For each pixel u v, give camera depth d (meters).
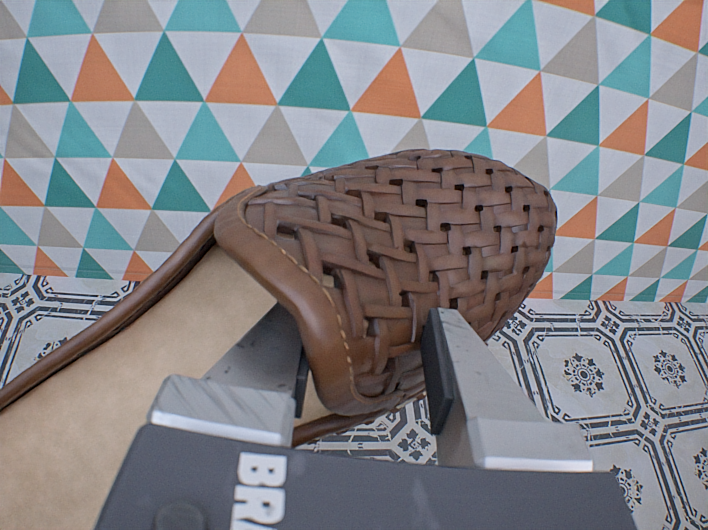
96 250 0.335
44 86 0.234
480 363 0.100
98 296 0.347
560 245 0.365
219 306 0.158
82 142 0.266
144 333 0.148
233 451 0.057
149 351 0.148
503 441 0.075
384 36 0.237
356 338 0.098
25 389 0.122
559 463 0.072
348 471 0.058
